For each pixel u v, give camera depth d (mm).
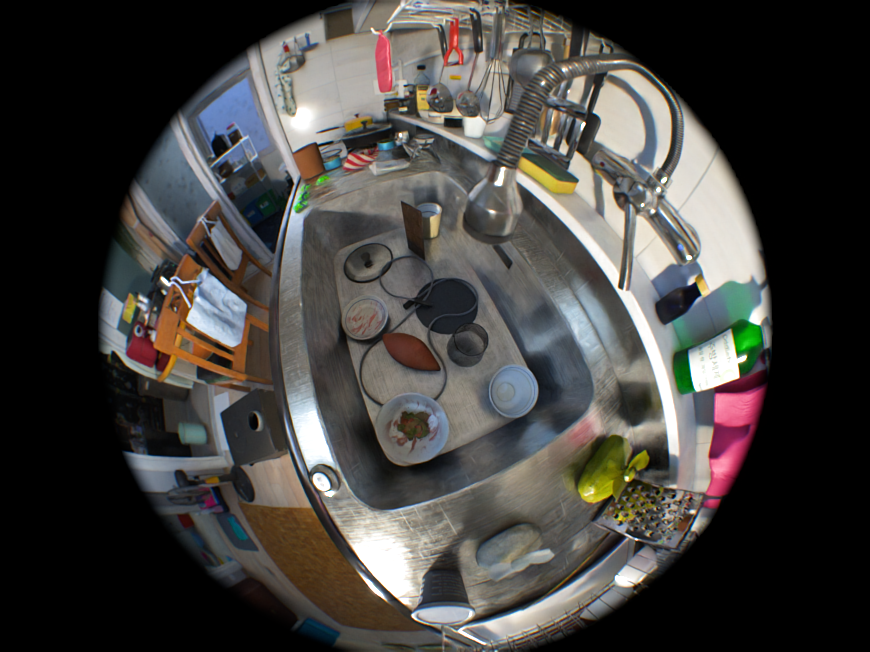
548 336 326
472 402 404
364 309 479
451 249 559
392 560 133
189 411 784
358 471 230
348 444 249
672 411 110
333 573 448
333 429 232
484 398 407
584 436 202
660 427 131
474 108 154
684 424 93
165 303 199
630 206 100
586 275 247
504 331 460
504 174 112
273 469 781
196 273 363
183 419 718
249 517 524
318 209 402
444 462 310
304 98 386
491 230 154
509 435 312
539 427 275
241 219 902
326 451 199
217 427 805
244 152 832
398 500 201
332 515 160
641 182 76
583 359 251
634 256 202
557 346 308
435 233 559
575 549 113
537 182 252
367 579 104
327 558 521
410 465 343
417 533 158
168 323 215
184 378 640
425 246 564
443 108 225
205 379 525
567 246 261
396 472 312
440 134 404
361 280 515
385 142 501
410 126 546
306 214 378
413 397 366
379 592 89
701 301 88
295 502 706
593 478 152
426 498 190
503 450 259
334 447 210
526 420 345
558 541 131
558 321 288
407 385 417
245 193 1365
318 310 344
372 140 543
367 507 172
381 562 129
